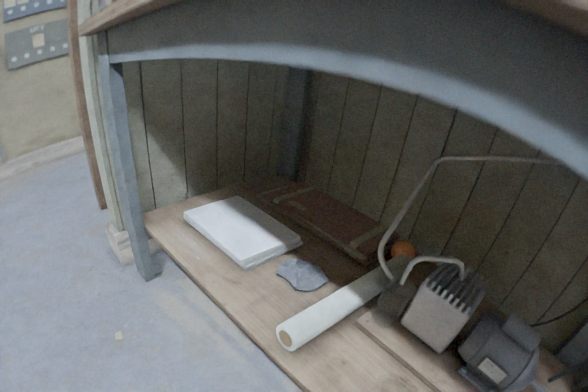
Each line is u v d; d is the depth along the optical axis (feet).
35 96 5.077
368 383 1.900
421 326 1.984
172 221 3.054
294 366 1.959
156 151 3.021
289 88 3.186
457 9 0.356
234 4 0.750
